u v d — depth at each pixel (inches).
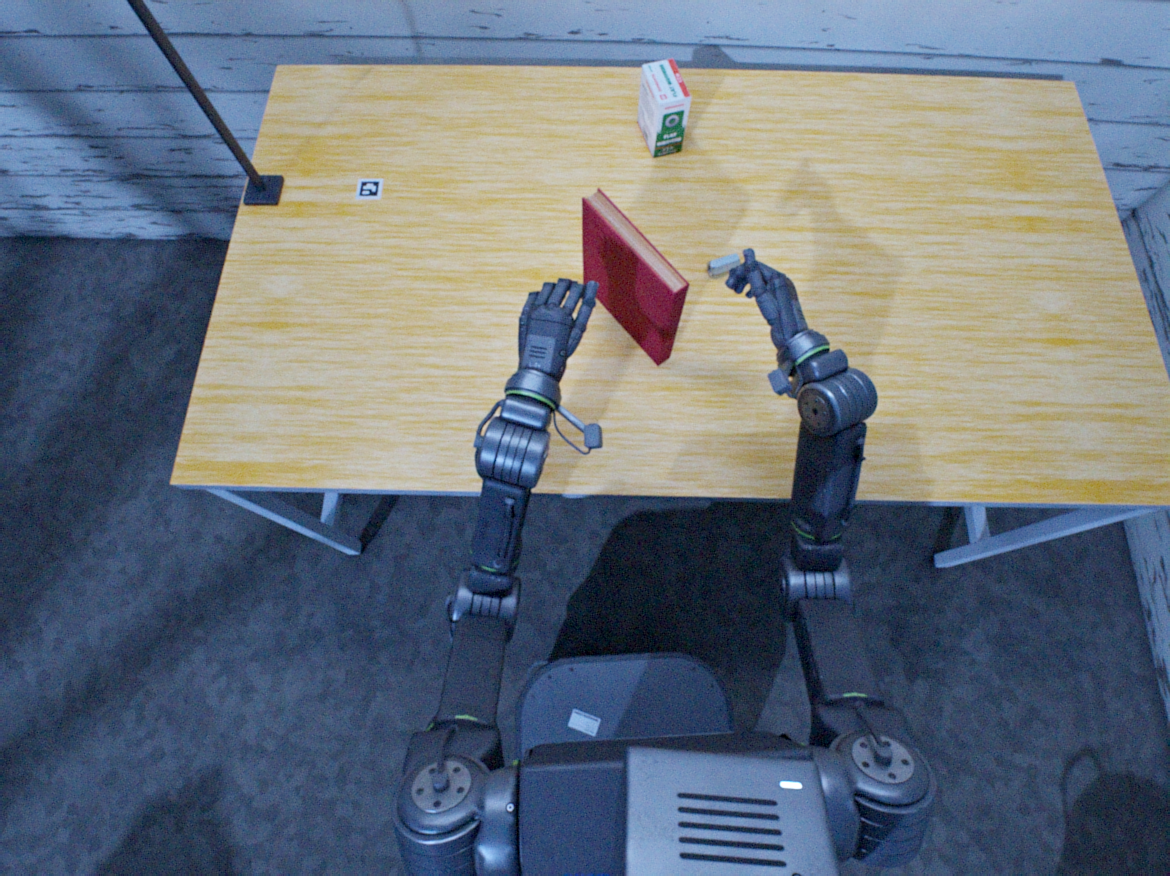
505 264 41.35
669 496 36.39
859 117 45.47
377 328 39.82
